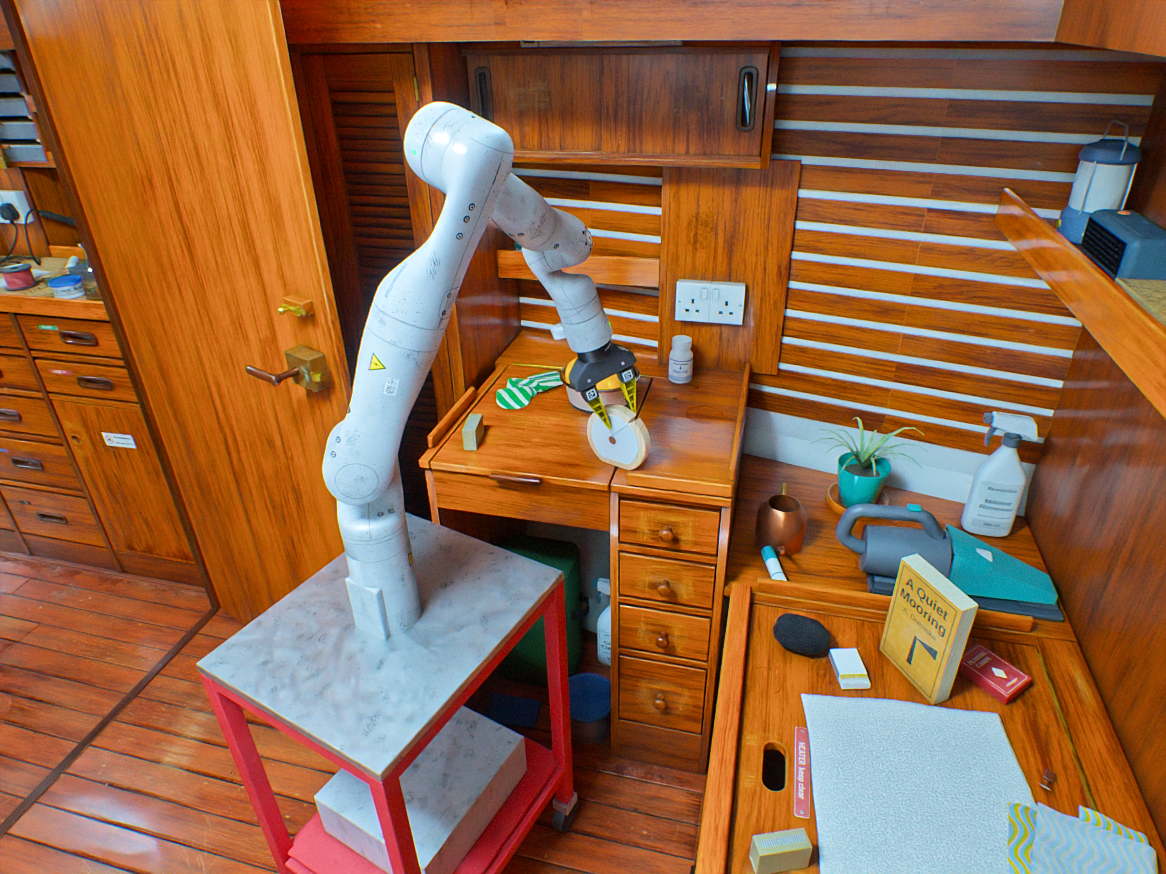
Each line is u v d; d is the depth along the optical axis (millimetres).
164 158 1271
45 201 2108
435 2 1084
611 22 990
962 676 1179
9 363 1955
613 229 1711
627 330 1816
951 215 1381
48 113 1481
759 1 899
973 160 1326
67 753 1716
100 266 1637
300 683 1022
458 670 1038
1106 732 1081
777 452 1767
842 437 1594
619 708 1604
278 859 1281
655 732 1611
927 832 953
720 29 933
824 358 1620
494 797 1316
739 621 1267
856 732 1089
